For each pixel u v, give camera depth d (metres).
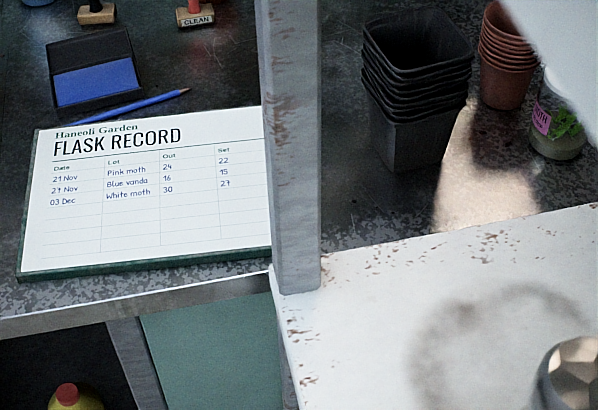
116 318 0.778
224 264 0.779
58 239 0.787
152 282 0.767
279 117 0.433
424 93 0.756
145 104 0.928
